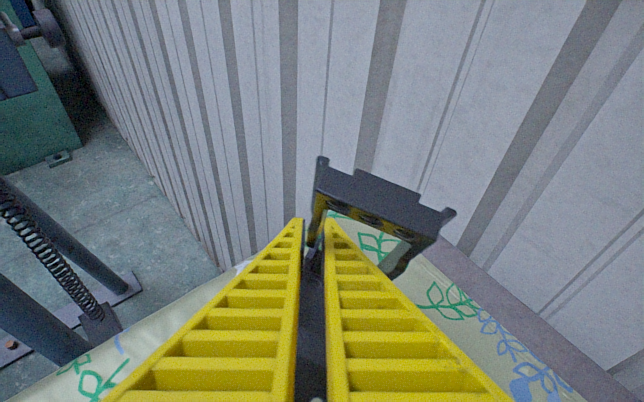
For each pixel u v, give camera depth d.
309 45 0.358
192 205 1.109
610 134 0.196
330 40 0.334
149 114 1.044
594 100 0.208
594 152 0.206
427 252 0.285
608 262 0.227
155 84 0.869
